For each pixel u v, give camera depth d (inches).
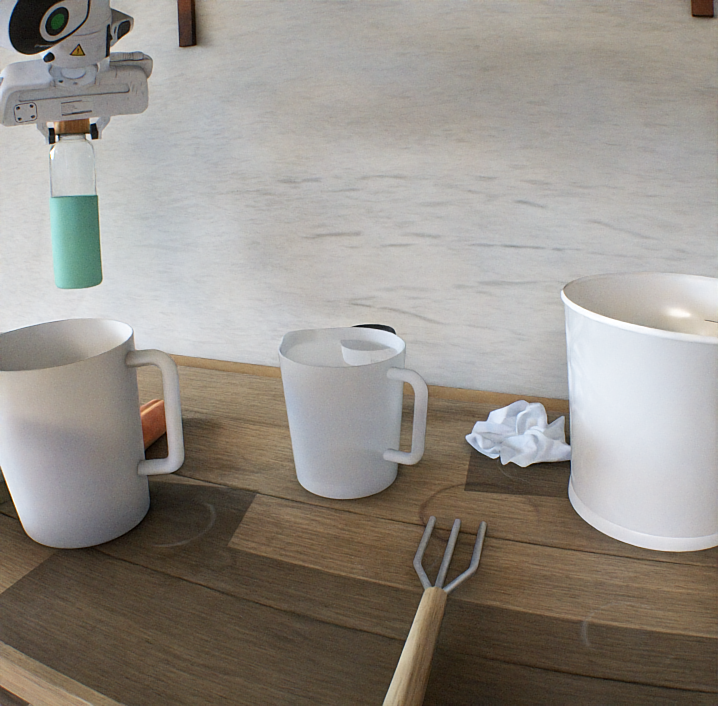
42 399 17.87
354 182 31.59
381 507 22.57
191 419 30.20
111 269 39.45
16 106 27.66
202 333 38.17
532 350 30.85
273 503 23.03
